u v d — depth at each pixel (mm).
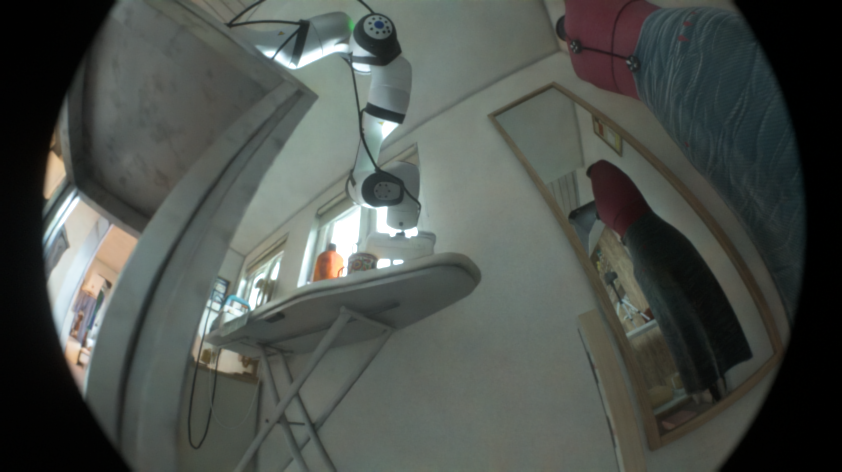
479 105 1393
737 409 162
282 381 1029
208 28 130
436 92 1496
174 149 217
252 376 1079
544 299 632
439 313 799
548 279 657
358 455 621
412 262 519
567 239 684
